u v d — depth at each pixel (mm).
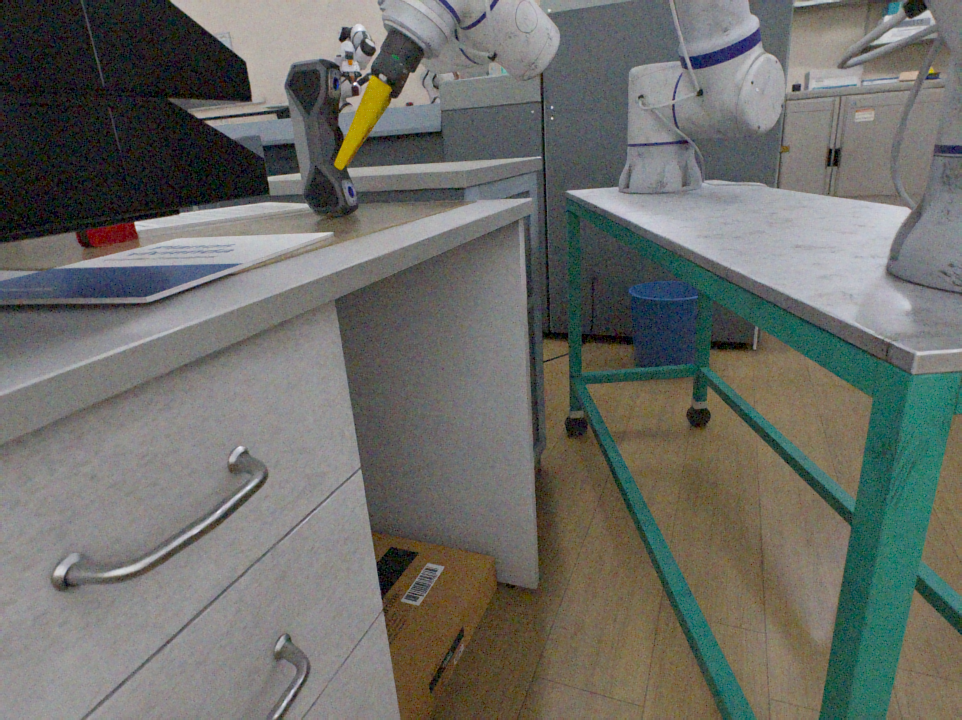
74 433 328
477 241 1023
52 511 320
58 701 330
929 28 504
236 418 438
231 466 433
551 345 2722
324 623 557
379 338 1171
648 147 1411
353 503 588
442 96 2587
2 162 281
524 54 915
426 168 1239
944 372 385
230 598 445
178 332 368
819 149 4175
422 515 1289
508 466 1159
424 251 656
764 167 2220
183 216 971
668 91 1334
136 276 503
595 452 1782
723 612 1164
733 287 640
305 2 6577
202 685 425
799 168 4259
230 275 520
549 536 1422
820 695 983
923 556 1272
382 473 1291
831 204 1039
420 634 1060
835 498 1150
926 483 411
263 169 436
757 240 772
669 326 2175
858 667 467
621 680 1036
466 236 757
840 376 463
